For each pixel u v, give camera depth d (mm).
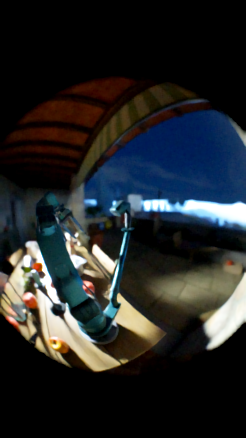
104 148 666
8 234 1014
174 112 324
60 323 160
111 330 171
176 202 16154
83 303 141
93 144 894
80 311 122
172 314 657
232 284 586
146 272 1594
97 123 596
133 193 25497
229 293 482
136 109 260
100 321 146
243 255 739
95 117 566
